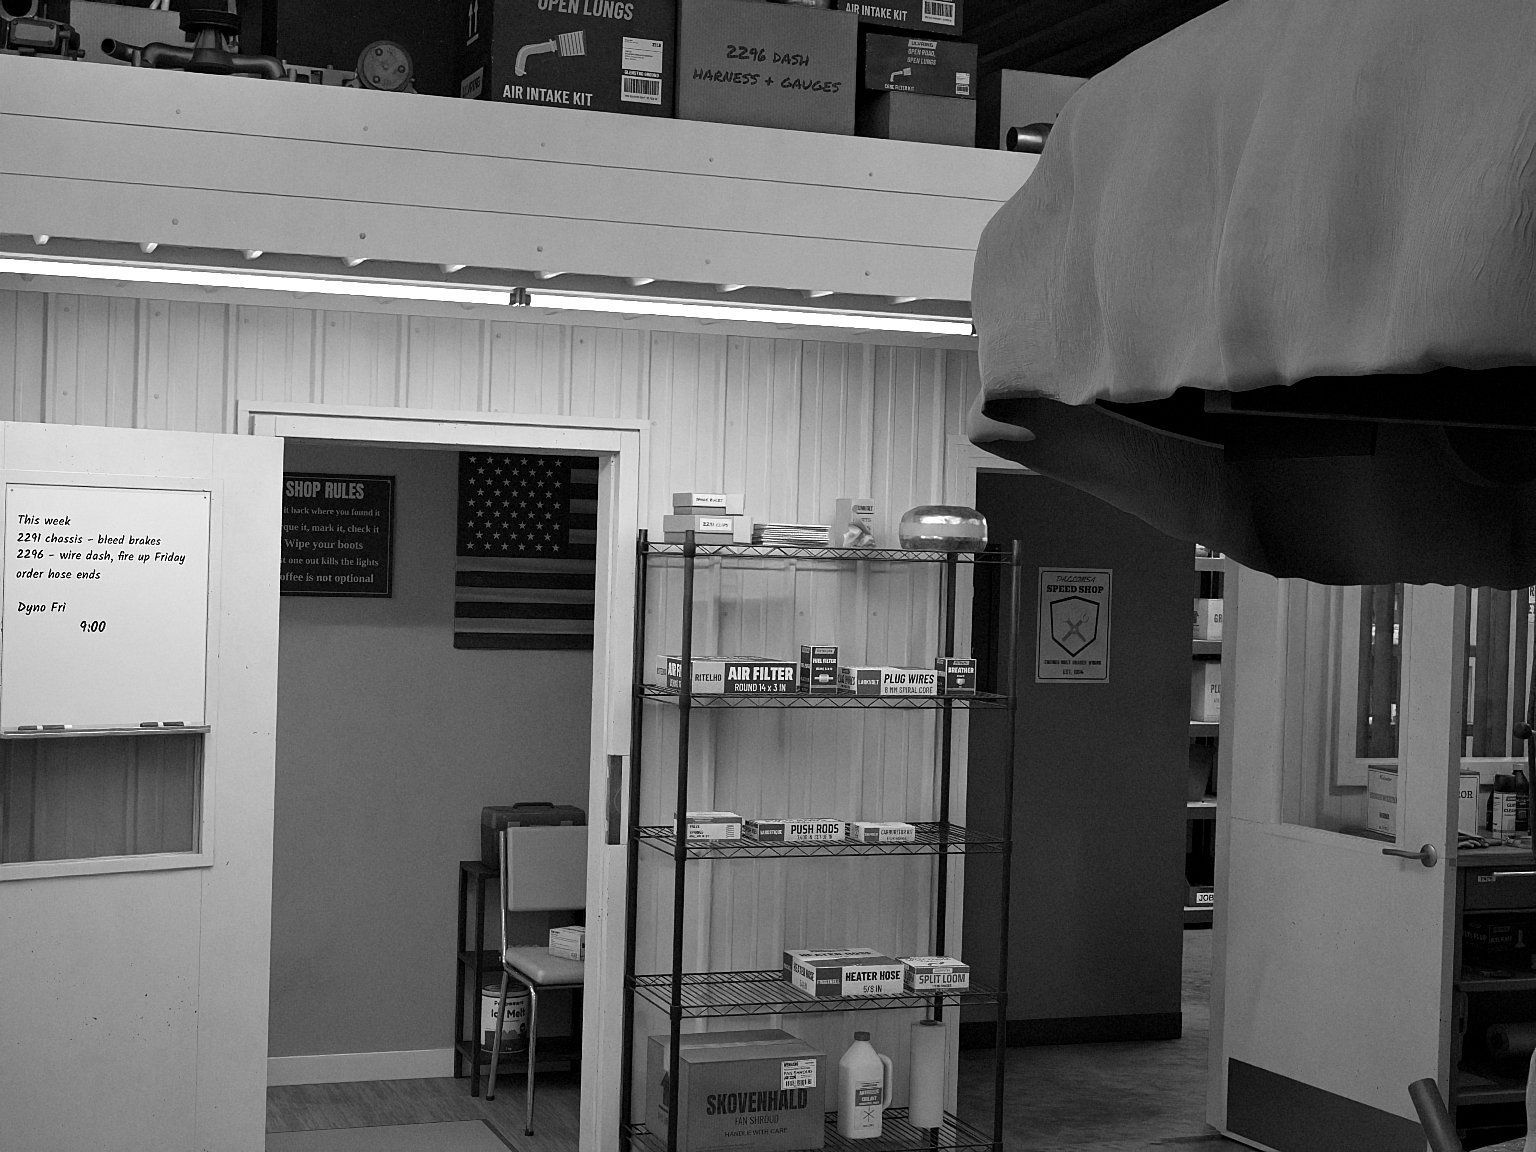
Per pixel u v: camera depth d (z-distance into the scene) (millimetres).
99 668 5672
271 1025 7372
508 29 5286
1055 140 3605
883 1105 6392
